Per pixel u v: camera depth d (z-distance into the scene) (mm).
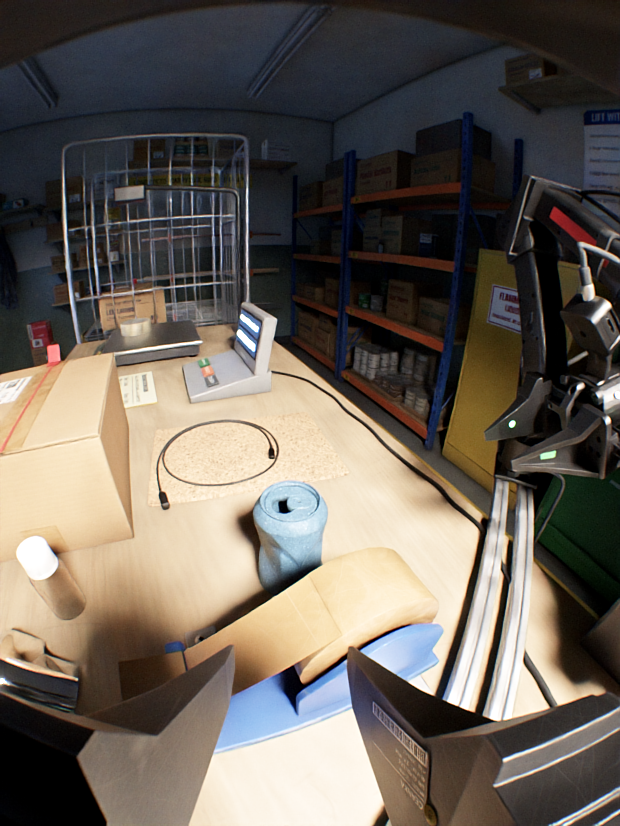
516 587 289
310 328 3717
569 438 220
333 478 494
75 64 1288
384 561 213
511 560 344
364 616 174
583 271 207
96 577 311
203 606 299
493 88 1382
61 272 2580
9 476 271
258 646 184
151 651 247
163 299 1433
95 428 310
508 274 1392
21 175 2167
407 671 231
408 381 2539
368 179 2165
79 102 1874
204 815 126
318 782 157
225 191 928
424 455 2068
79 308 3036
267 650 180
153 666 185
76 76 1448
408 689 65
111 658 233
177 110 2503
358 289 2977
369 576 198
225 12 1108
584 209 286
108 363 488
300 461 524
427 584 326
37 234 2519
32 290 2732
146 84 1880
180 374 854
